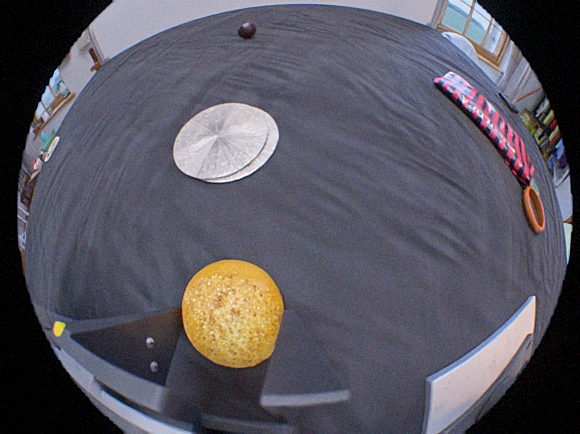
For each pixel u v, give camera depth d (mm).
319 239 158
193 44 303
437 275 146
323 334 132
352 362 123
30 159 847
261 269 138
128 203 169
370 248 156
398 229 161
